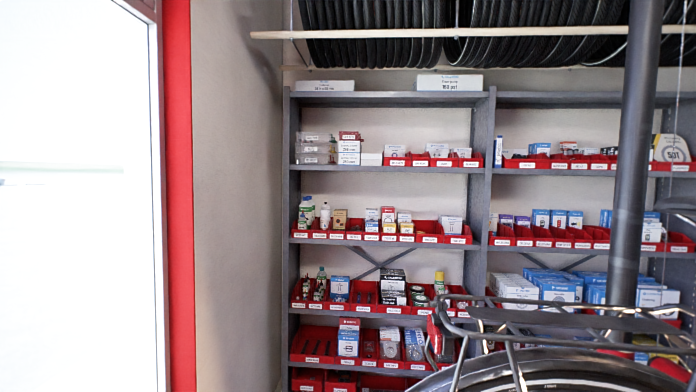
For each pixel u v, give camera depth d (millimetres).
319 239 1905
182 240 1134
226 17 1340
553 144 2080
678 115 1893
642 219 790
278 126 2122
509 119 2091
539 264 2109
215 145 1276
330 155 1912
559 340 387
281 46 2141
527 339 389
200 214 1177
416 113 2137
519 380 386
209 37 1207
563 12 1335
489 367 451
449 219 1994
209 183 1237
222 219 1354
